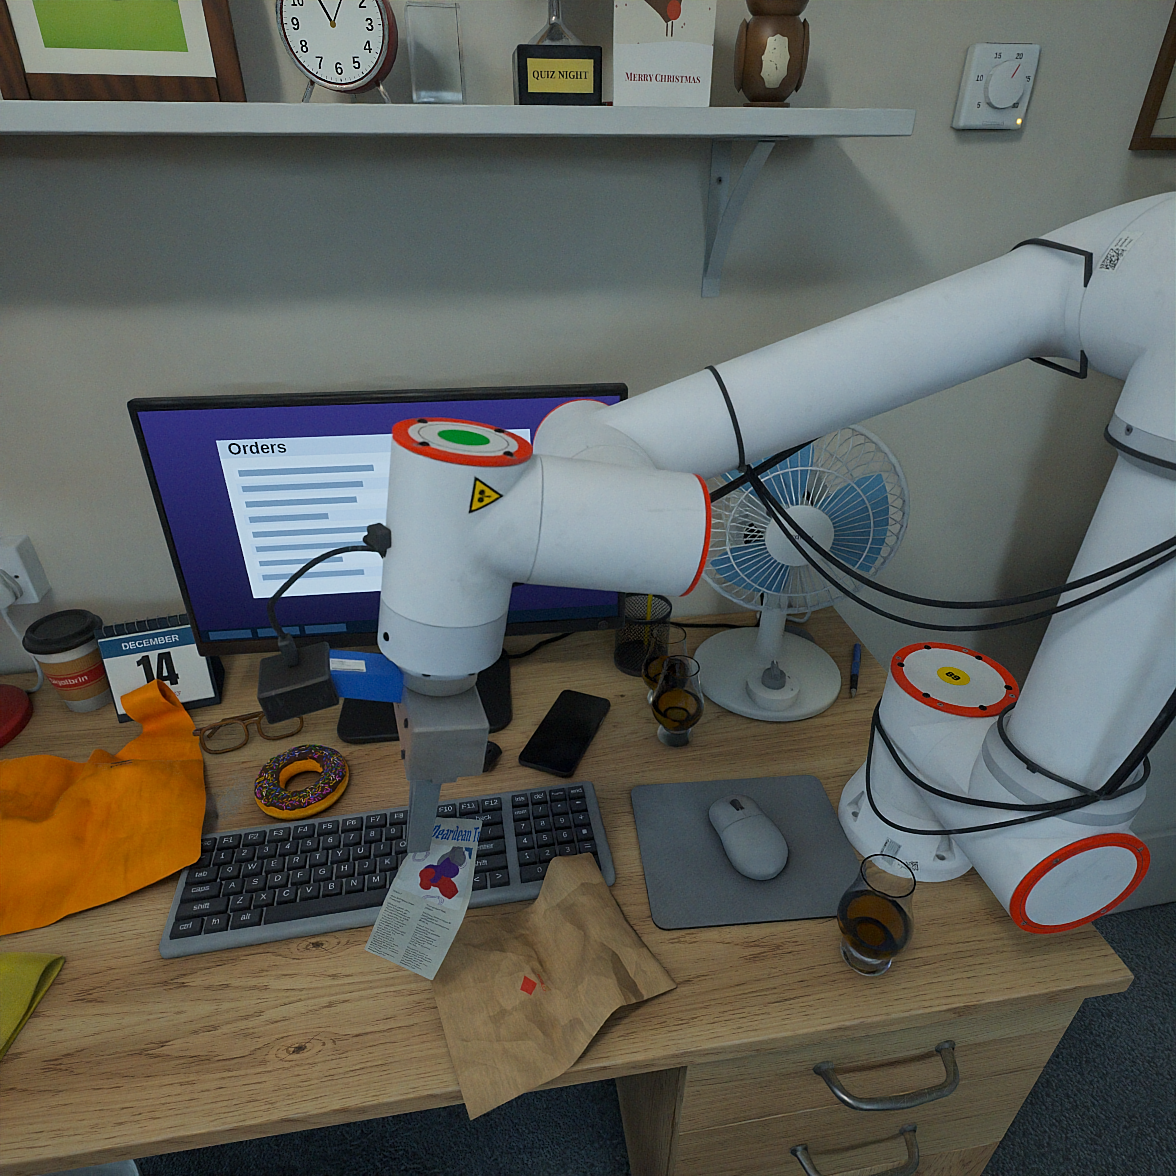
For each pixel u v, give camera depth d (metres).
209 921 0.712
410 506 0.405
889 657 1.347
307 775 0.905
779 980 0.684
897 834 0.771
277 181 0.836
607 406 0.570
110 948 0.710
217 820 0.844
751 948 0.711
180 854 0.760
